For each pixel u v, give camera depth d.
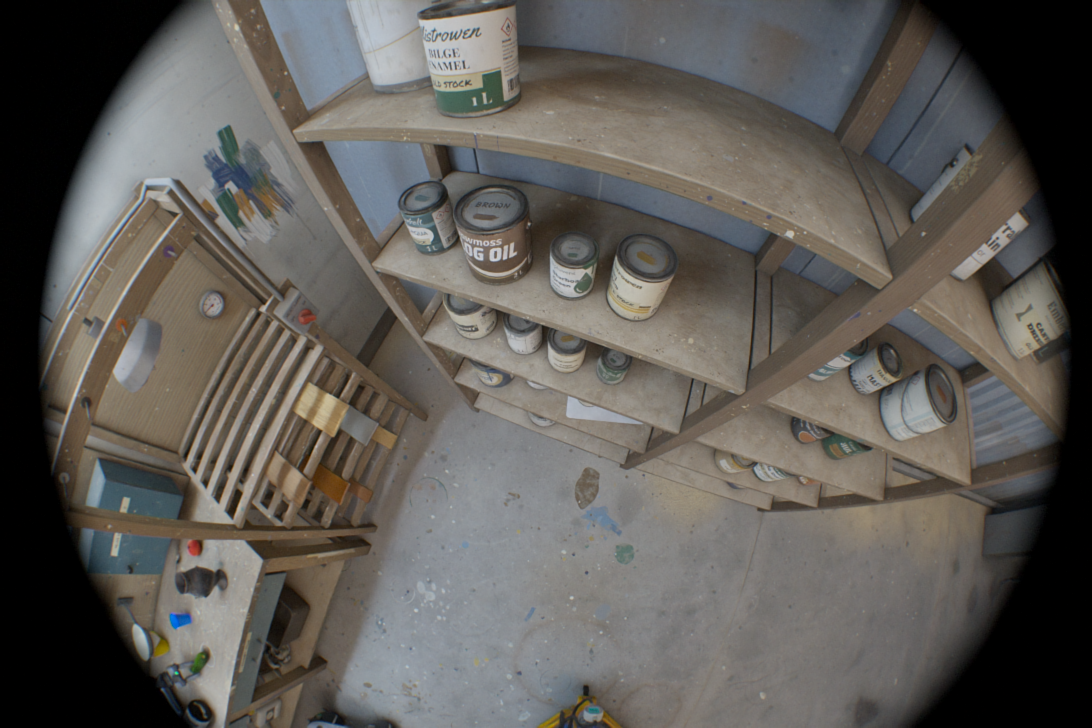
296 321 0.741
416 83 0.373
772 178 0.292
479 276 0.658
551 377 0.996
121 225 0.325
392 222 0.761
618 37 0.425
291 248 1.157
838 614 1.308
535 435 1.865
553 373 1.001
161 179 0.312
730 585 1.483
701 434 0.860
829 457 0.874
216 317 0.856
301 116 0.368
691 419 0.864
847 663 1.129
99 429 0.416
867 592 1.337
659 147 0.301
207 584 0.590
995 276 0.280
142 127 0.345
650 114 0.336
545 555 1.590
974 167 0.116
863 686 1.006
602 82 0.380
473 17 0.218
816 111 0.384
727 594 1.462
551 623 1.430
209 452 0.780
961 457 0.484
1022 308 0.173
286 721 0.841
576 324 0.634
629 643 1.373
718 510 1.673
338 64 0.581
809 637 1.274
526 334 0.906
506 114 0.329
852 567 1.434
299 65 0.582
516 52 0.286
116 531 0.273
